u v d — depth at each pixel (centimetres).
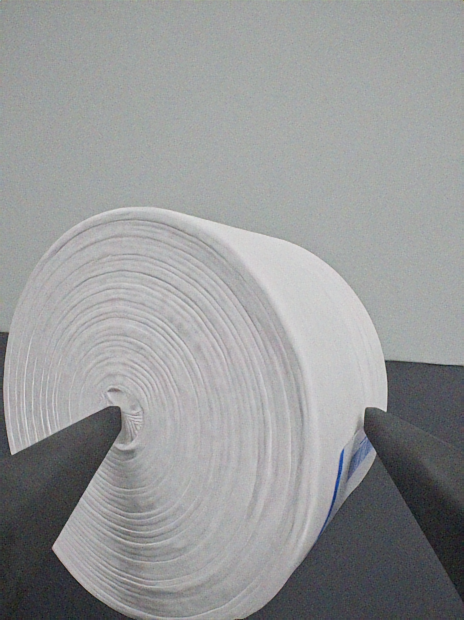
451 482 8.2
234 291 11.4
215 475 11.8
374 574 28.8
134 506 13.4
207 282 11.9
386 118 37.8
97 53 37.4
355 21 34.5
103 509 14.2
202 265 12.0
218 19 35.3
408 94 36.7
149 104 39.0
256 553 11.2
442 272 44.6
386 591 27.9
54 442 10.1
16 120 40.9
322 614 26.6
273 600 27.2
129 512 13.6
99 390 14.1
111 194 43.7
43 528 8.1
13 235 47.1
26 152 42.3
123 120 39.9
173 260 12.5
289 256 14.7
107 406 13.9
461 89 36.2
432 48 35.0
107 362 13.8
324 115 38.1
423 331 48.4
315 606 27.0
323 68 36.3
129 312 13.3
